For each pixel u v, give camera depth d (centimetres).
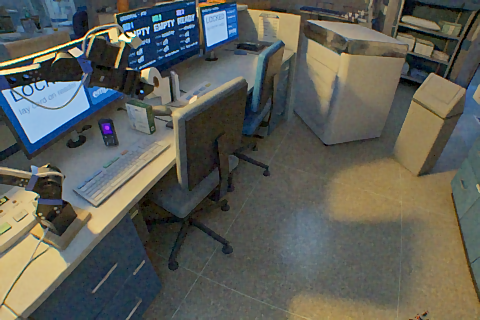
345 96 207.4
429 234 161.0
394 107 319.2
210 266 143.1
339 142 239.2
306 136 251.2
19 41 226.8
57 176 63.5
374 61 193.6
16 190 72.5
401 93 362.3
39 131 78.7
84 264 70.4
